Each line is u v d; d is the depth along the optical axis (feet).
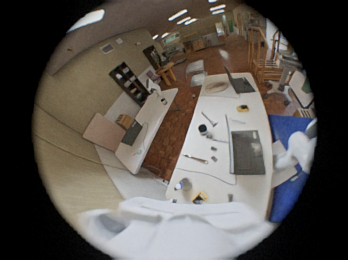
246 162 1.434
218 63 8.933
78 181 0.906
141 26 7.846
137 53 9.253
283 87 2.663
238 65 6.934
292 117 1.611
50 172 0.501
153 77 12.642
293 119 1.563
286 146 1.467
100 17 2.025
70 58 3.140
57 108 2.754
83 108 4.417
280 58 1.629
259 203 0.887
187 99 7.443
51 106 2.360
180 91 8.784
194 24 12.296
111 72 6.468
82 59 4.182
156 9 4.979
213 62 9.669
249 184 1.206
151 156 5.818
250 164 1.366
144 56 10.367
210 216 0.238
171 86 10.562
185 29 13.986
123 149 3.897
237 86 2.631
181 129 5.903
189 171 1.998
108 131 5.277
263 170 1.152
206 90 3.279
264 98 3.897
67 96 3.249
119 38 6.464
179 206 0.338
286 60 1.420
